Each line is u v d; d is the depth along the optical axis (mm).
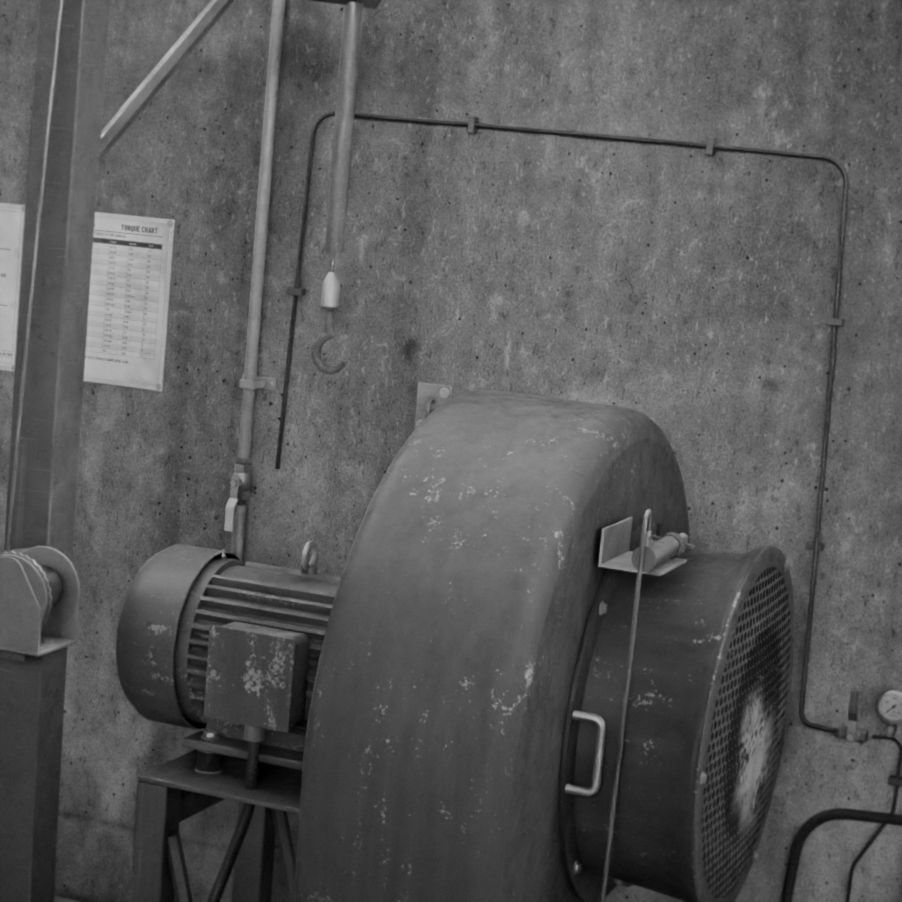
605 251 3764
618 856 3171
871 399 3628
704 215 3698
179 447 4077
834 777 3705
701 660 3068
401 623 2955
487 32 3801
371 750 2934
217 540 4067
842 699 3689
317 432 3978
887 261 3599
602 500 3113
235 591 3454
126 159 4063
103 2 3057
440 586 2962
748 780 3258
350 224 3920
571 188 3774
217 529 4065
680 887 3156
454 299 3865
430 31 3836
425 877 2921
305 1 3912
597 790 3085
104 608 4162
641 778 3085
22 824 3165
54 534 3119
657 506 3374
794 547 3695
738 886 3354
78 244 3081
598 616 3138
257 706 3345
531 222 3804
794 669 3713
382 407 3930
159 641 3448
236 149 3984
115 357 4101
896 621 3646
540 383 3825
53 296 3069
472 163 3832
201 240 4024
